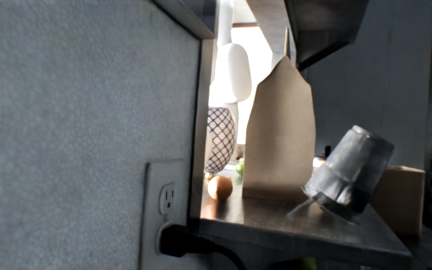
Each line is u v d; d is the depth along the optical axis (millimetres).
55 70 171
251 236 374
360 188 395
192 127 360
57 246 181
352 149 403
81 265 201
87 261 206
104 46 208
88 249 206
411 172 1158
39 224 168
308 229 379
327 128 2640
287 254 421
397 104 2472
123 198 240
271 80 554
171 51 298
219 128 693
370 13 2563
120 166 233
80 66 188
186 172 352
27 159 158
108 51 212
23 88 153
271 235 366
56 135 175
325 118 2649
